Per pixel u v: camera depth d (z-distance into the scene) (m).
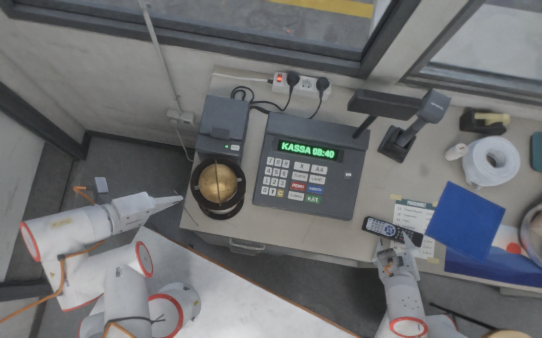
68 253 0.525
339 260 1.726
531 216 0.910
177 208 1.879
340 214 0.924
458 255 0.951
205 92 1.222
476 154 0.943
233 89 1.020
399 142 0.943
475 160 0.940
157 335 0.669
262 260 1.838
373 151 0.999
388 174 0.988
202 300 0.887
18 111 1.324
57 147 1.691
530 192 0.984
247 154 0.993
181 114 1.401
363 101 0.706
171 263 0.902
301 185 0.917
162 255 0.905
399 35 0.790
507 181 0.989
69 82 1.340
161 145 1.883
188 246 1.733
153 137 1.803
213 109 0.875
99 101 1.468
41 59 1.200
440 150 1.002
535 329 1.796
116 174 1.907
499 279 0.942
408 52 0.840
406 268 0.760
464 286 1.828
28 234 0.497
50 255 0.514
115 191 1.891
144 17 0.863
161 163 1.920
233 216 0.957
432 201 0.977
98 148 1.930
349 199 0.920
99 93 1.389
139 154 1.928
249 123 1.009
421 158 0.997
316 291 1.815
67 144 1.706
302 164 0.913
